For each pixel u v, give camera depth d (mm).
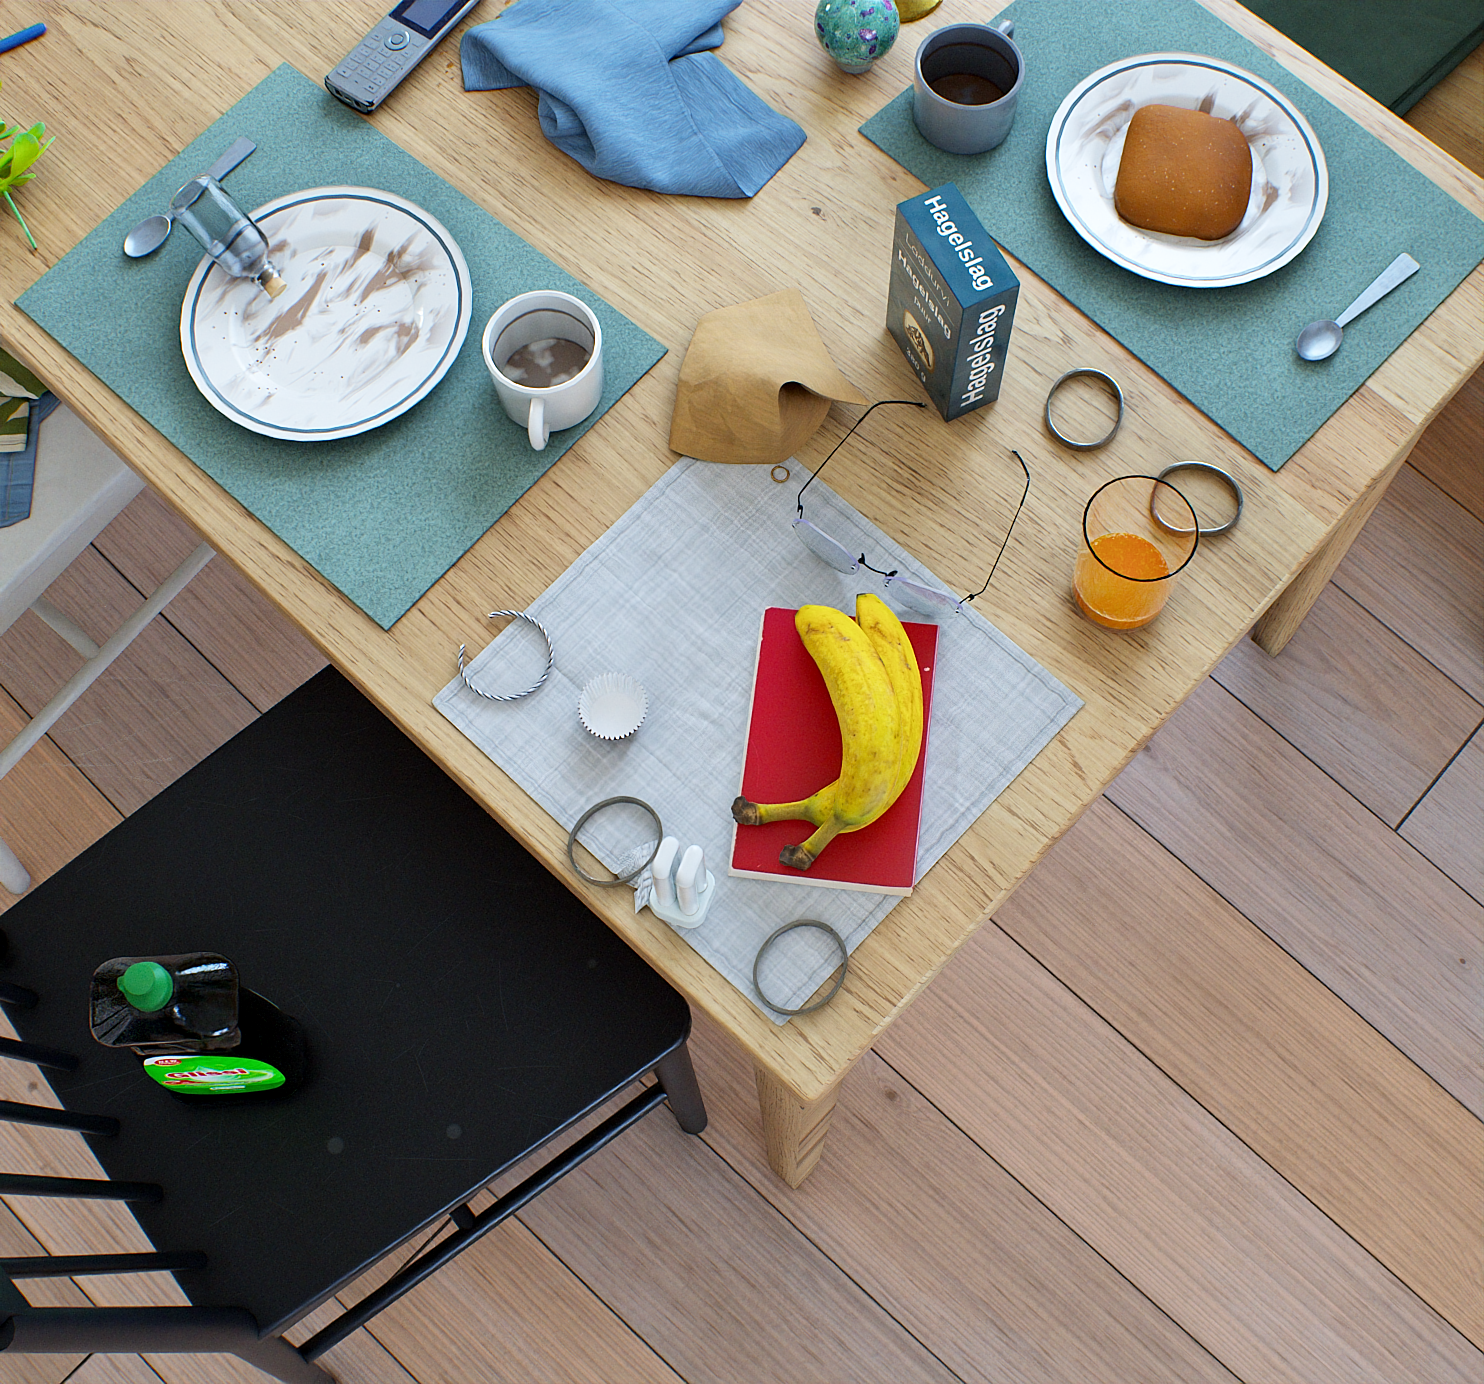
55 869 2080
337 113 1505
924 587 1307
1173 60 1493
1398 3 1863
